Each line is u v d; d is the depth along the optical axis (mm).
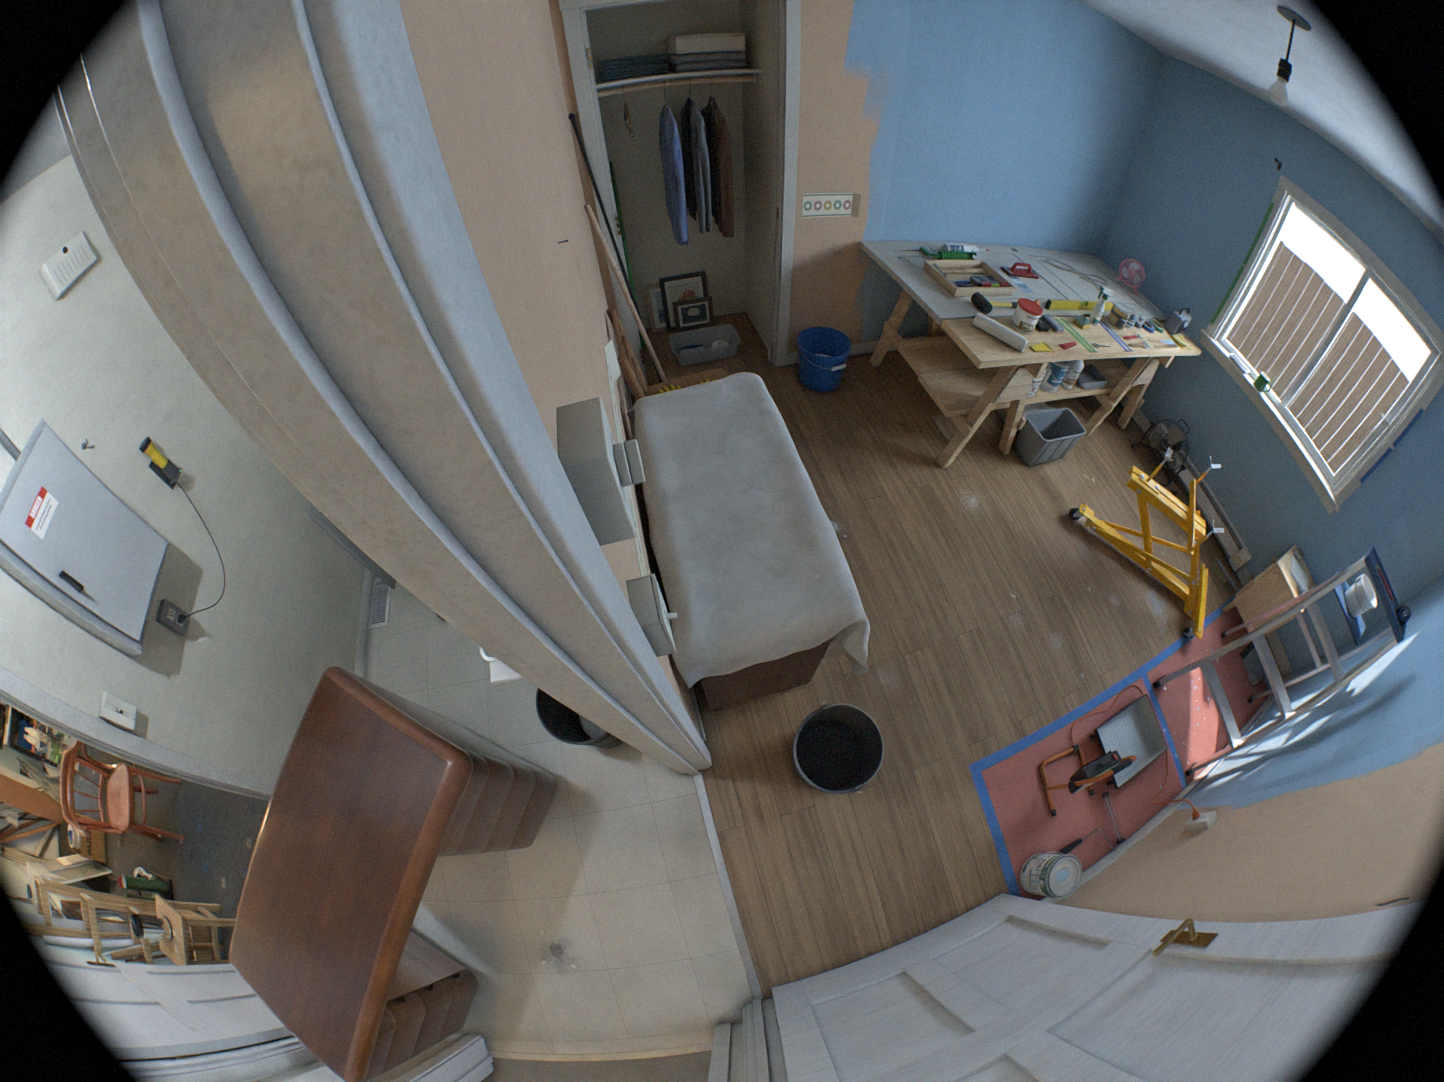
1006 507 2153
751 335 2931
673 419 1390
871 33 1189
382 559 232
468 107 187
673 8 1353
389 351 140
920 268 1959
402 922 733
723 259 2715
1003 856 1328
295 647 1387
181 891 981
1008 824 1393
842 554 1127
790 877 1383
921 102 1481
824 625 1060
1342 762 448
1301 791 555
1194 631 1592
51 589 319
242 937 569
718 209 2035
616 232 1844
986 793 1471
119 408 607
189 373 921
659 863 1428
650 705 620
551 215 530
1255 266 1174
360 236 102
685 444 1334
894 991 888
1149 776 1369
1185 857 819
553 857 1432
